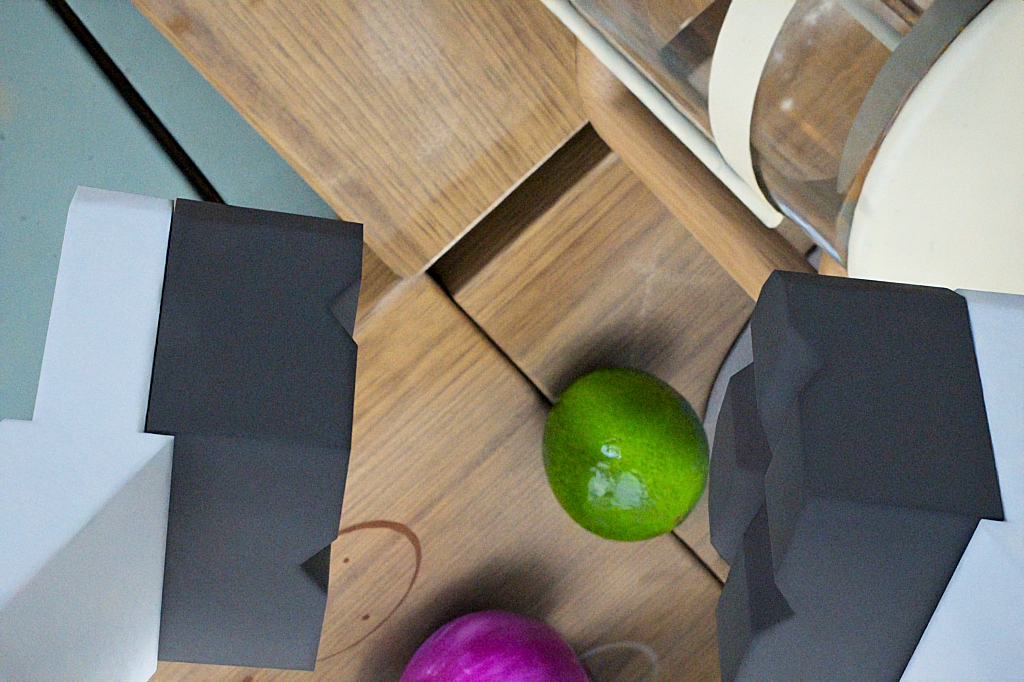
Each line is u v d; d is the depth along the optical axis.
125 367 0.107
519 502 0.780
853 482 0.109
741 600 0.120
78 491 0.101
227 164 0.746
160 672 0.733
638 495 0.714
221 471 0.107
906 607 0.114
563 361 0.739
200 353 0.108
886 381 0.114
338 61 0.596
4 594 0.097
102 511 0.101
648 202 0.708
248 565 0.112
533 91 0.645
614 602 0.860
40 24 0.806
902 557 0.111
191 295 0.110
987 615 0.110
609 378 0.728
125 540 0.105
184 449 0.106
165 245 0.112
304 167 0.617
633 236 0.715
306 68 0.592
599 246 0.709
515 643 0.768
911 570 0.112
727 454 0.126
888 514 0.109
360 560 0.752
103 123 0.776
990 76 0.428
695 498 0.726
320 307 0.111
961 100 0.428
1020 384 0.115
